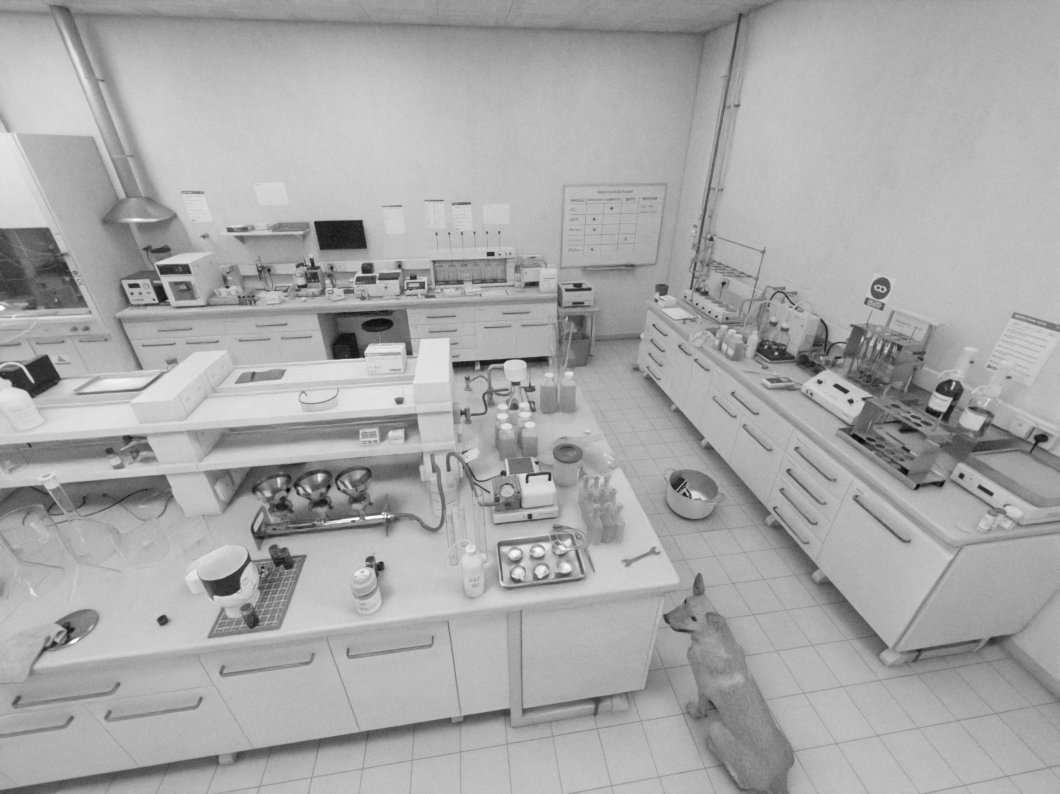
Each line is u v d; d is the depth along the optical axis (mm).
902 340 2320
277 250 4800
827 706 2004
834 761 1824
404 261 4995
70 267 3856
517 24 4078
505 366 2328
